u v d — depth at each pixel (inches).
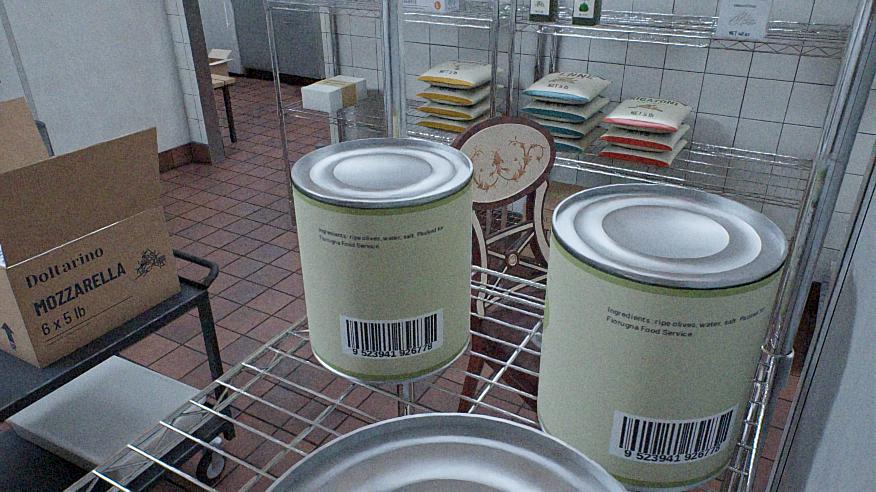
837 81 20.32
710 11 96.75
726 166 104.38
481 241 70.05
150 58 151.99
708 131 103.60
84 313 57.11
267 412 85.72
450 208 20.99
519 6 110.58
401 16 27.19
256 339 100.05
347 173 22.41
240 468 77.32
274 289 113.15
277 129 193.26
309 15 221.53
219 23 242.71
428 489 10.33
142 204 59.41
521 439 11.28
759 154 101.28
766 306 16.88
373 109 122.42
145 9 148.24
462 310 23.54
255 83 242.10
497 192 71.20
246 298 110.39
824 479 14.63
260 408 86.40
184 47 154.69
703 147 104.95
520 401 87.48
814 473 16.41
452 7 101.96
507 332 67.51
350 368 22.96
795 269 22.98
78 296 56.24
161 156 160.15
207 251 125.35
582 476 10.56
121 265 59.17
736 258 17.01
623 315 16.58
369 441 11.25
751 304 16.31
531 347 64.85
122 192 56.93
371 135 137.45
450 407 86.45
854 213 22.73
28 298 52.57
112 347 58.02
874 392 11.61
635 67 105.17
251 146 179.40
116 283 59.15
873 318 13.70
